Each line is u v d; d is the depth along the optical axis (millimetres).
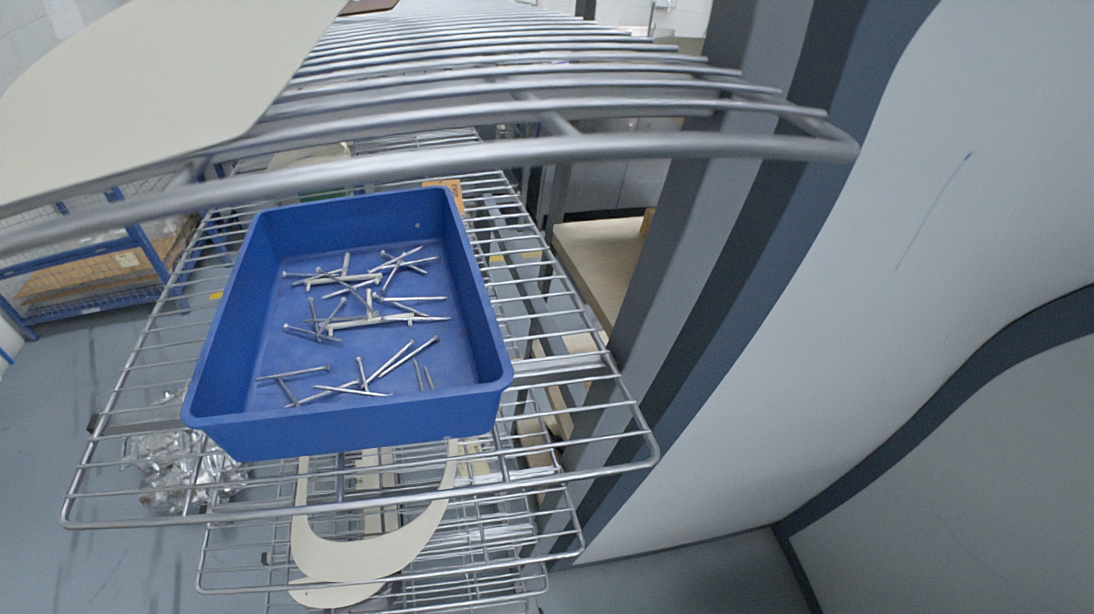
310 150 674
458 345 374
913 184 264
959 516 545
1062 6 175
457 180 609
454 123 197
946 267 346
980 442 510
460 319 396
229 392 322
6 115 112
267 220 454
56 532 1375
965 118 216
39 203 199
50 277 2106
